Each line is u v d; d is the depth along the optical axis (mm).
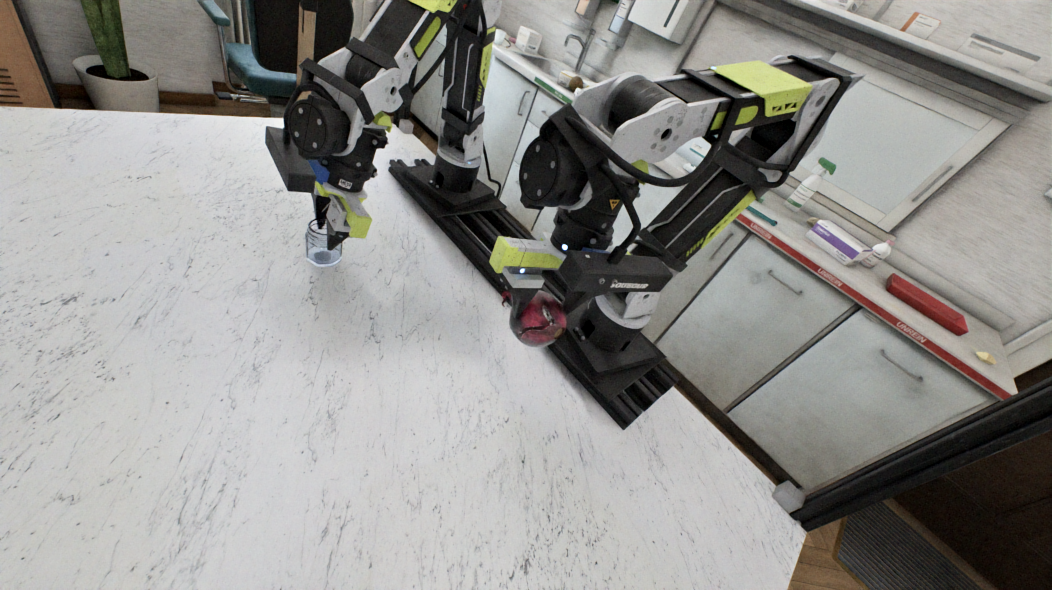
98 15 1757
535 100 2172
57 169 590
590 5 2380
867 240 1790
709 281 1767
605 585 434
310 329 540
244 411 437
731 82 390
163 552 335
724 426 1942
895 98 1621
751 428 1779
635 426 611
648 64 2296
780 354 1617
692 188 523
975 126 1487
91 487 349
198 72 2335
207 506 367
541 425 554
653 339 2022
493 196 911
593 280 355
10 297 440
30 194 543
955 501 1818
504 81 2295
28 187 550
